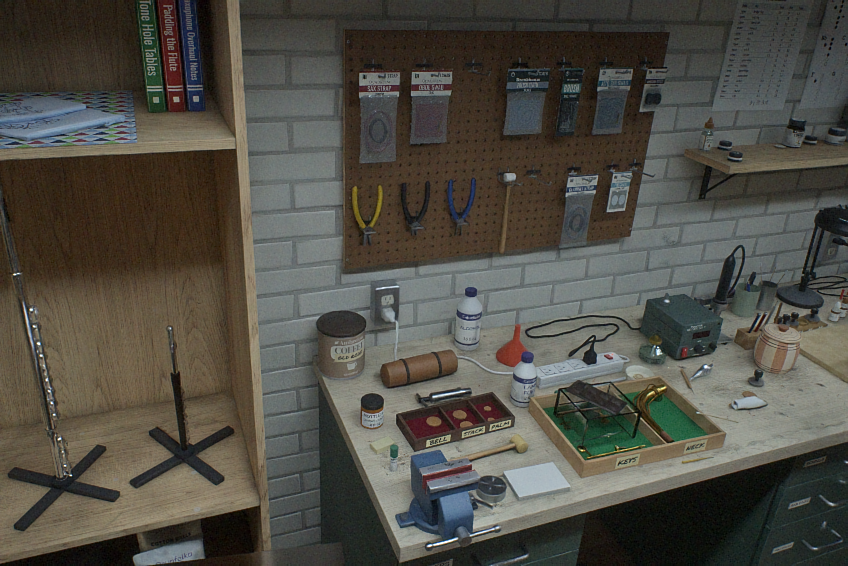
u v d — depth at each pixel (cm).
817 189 237.3
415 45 162.0
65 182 148.1
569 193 189.1
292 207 171.9
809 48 209.6
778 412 177.0
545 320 215.0
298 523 215.9
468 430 160.4
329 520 203.2
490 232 191.8
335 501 191.6
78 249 154.9
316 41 156.9
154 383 175.4
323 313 187.8
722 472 159.7
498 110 176.9
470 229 189.0
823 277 254.2
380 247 181.3
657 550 228.8
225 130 119.6
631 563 240.6
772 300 226.7
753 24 198.0
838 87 220.1
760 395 183.5
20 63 136.1
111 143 108.7
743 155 201.4
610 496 148.2
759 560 189.5
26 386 163.8
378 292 185.5
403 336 200.3
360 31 156.2
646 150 199.3
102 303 162.0
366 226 175.0
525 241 197.4
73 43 137.9
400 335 199.8
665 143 204.9
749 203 228.2
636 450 154.1
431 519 133.5
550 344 202.0
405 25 162.7
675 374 190.8
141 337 169.0
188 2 122.9
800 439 167.4
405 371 176.6
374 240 179.8
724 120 209.6
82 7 135.9
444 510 128.0
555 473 150.5
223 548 178.5
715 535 202.6
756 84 207.6
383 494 143.9
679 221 220.1
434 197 180.8
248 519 185.0
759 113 213.4
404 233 182.1
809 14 203.7
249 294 127.8
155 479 153.1
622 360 189.3
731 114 209.6
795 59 209.0
